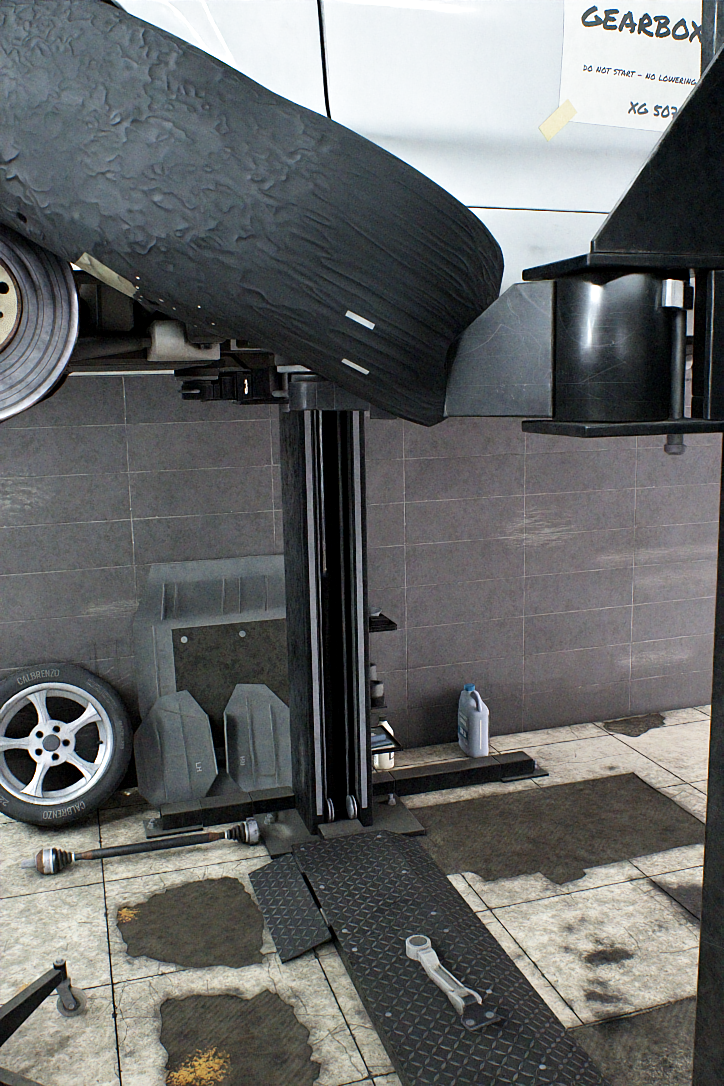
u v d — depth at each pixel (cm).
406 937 280.4
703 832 354.9
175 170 99.7
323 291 107.0
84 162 99.4
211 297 106.3
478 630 444.3
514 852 343.7
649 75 132.0
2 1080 212.0
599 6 128.2
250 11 114.8
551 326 110.8
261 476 402.2
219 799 374.0
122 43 98.6
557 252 135.3
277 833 357.3
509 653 451.1
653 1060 235.9
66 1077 233.6
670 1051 238.9
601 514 454.9
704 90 103.0
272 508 405.7
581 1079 223.9
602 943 285.7
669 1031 246.4
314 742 349.5
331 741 365.5
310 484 334.1
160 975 274.7
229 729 397.7
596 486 451.7
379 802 382.0
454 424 425.0
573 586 456.2
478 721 426.3
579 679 465.2
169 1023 254.2
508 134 128.1
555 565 451.5
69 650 388.9
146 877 330.5
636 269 105.7
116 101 98.4
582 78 129.2
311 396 139.4
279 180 101.6
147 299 108.8
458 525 433.1
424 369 118.6
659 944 284.4
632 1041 243.0
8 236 119.5
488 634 446.2
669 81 133.1
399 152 125.3
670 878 322.0
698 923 294.8
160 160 99.4
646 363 106.7
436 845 350.3
